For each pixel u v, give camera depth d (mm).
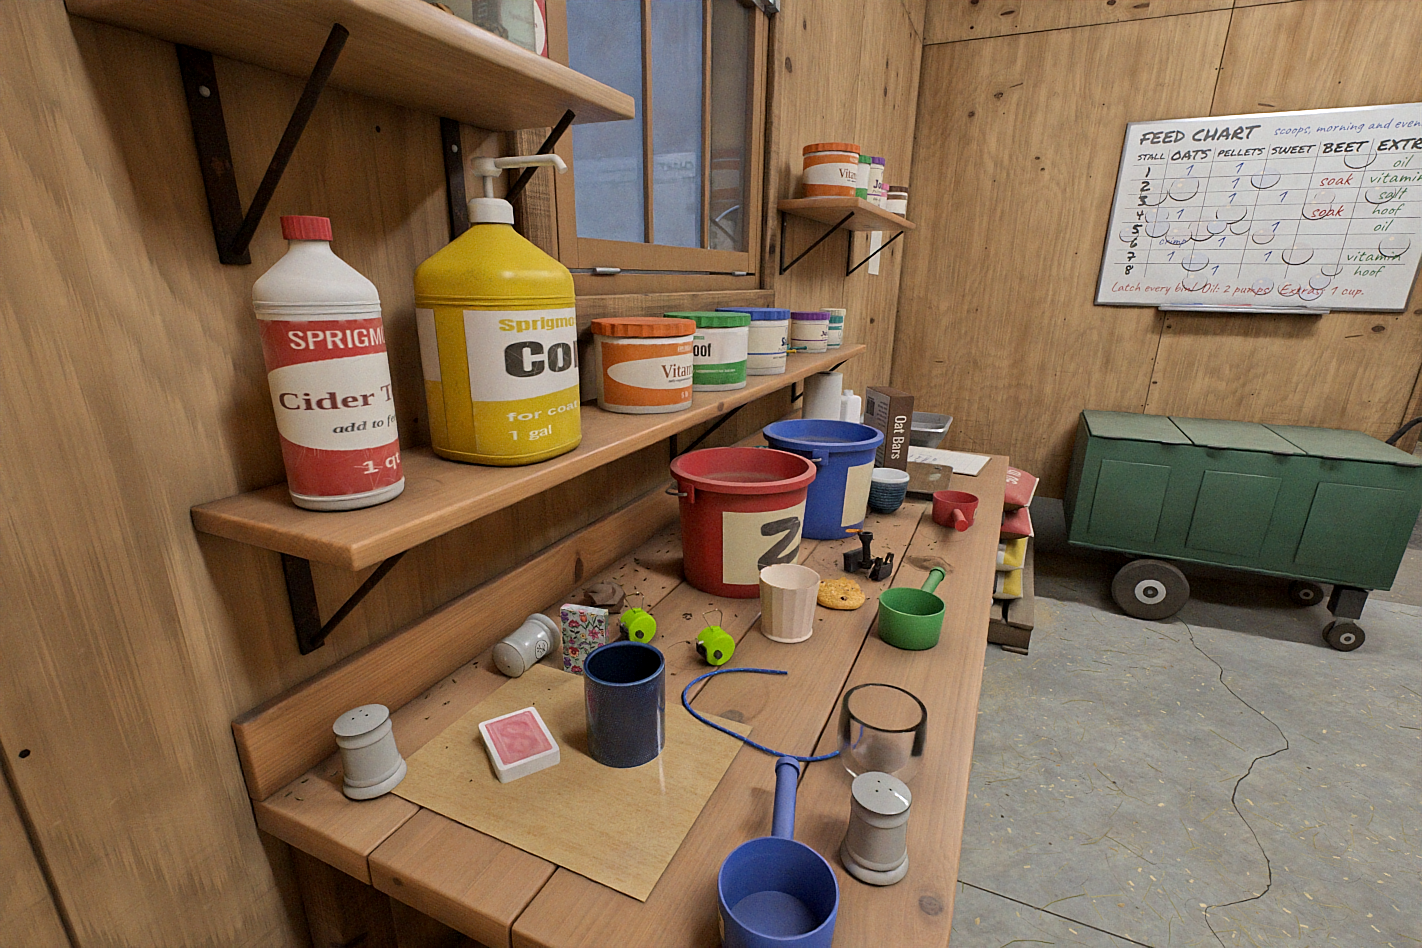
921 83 3244
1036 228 3216
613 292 1118
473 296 645
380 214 703
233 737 641
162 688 579
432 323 674
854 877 582
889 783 580
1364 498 2466
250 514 560
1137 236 3050
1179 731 2196
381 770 660
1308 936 1512
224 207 563
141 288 524
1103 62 2938
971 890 1615
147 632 562
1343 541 2528
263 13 456
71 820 532
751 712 802
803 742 751
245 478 617
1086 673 2514
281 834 655
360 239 687
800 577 999
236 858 662
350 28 482
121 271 510
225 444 596
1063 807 1873
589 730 710
